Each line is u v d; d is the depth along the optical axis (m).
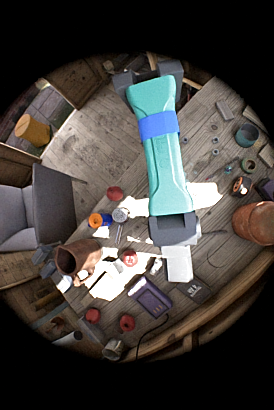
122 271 0.577
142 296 0.505
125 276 0.574
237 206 0.457
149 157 0.181
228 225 0.464
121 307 0.572
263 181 0.408
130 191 0.588
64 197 1.263
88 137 1.739
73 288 0.656
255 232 0.326
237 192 0.418
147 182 0.567
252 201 0.441
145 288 0.503
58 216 1.151
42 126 1.835
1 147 1.418
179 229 0.196
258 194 0.435
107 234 0.611
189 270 0.247
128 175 0.595
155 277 0.535
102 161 1.650
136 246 0.566
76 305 0.646
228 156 0.474
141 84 0.155
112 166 1.603
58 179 1.231
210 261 0.476
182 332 0.417
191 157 0.517
